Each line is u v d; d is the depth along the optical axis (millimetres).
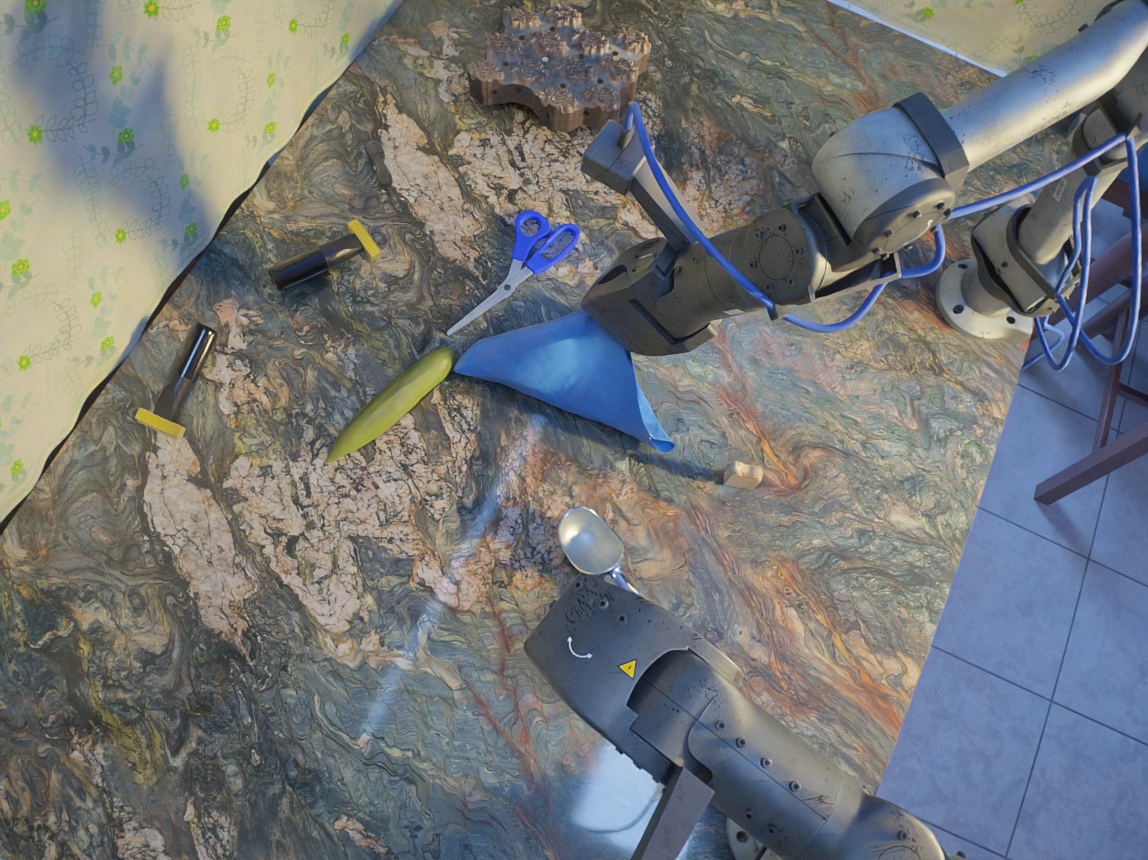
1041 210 692
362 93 975
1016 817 1459
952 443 851
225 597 770
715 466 833
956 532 818
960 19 995
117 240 767
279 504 802
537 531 803
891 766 1485
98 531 785
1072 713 1526
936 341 891
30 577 767
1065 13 916
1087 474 1518
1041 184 505
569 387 802
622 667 458
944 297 897
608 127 597
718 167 957
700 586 791
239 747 725
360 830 706
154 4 666
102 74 649
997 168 976
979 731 1511
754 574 797
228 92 815
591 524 791
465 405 845
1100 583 1616
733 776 437
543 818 716
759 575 797
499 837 709
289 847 698
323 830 704
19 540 778
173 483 805
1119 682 1549
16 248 646
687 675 453
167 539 786
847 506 824
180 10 696
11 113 588
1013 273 796
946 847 1438
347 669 752
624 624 468
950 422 859
